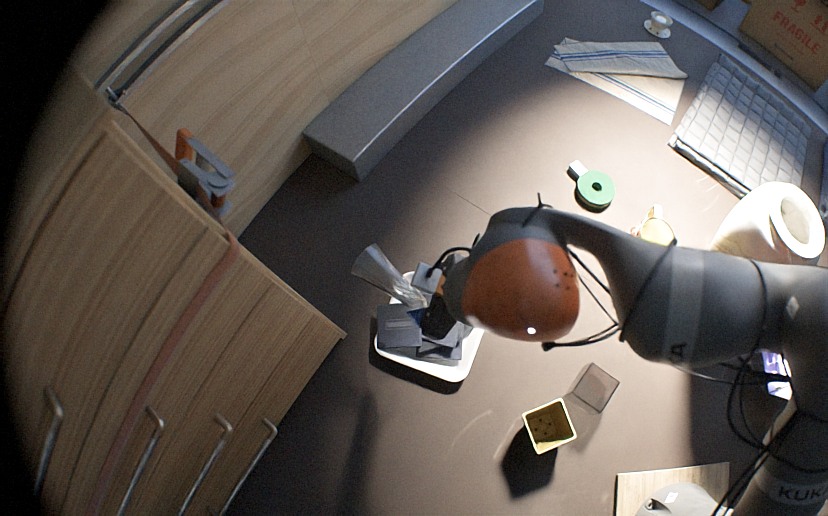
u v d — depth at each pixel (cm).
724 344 39.5
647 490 86.9
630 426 92.4
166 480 51.3
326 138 99.4
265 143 91.2
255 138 87.0
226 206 47.6
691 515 70.5
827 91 128.5
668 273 41.1
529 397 94.0
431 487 88.6
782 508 40.1
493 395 94.0
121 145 22.3
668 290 40.6
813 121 121.2
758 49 130.9
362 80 104.7
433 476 89.3
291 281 100.1
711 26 132.0
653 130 113.7
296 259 101.5
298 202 105.6
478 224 104.3
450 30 110.4
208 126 71.6
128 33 39.7
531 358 96.2
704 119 112.2
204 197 44.5
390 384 94.3
